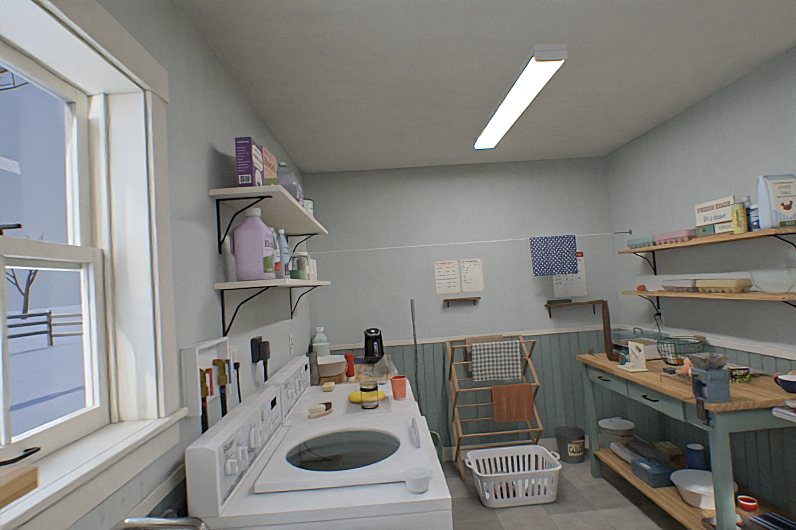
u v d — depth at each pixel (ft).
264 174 5.802
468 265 11.703
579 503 8.818
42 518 2.262
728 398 6.011
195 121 4.785
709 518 6.751
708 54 6.448
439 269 11.671
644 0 5.035
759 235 6.395
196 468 3.530
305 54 5.741
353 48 5.680
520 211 11.825
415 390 11.508
